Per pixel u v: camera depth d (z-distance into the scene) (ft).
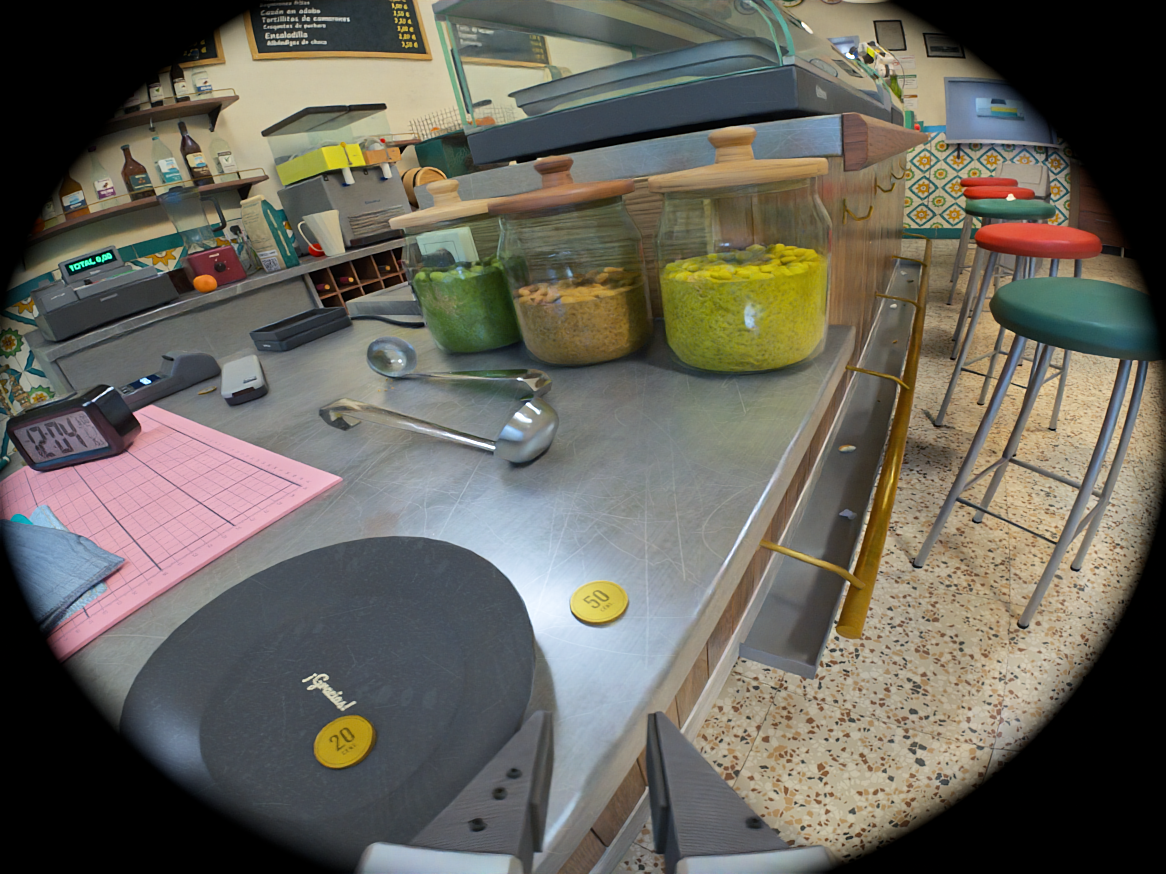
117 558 0.886
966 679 2.772
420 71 8.520
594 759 0.486
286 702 0.581
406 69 8.281
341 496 1.047
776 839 0.251
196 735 0.536
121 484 1.255
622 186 1.258
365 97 7.820
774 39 1.305
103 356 4.397
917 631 3.175
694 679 2.508
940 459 4.819
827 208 3.153
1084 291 2.334
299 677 0.617
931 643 3.068
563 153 2.337
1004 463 3.487
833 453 5.173
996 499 4.153
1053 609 3.035
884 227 6.969
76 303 4.178
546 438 0.996
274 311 5.807
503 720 0.489
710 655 2.673
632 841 2.286
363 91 7.760
